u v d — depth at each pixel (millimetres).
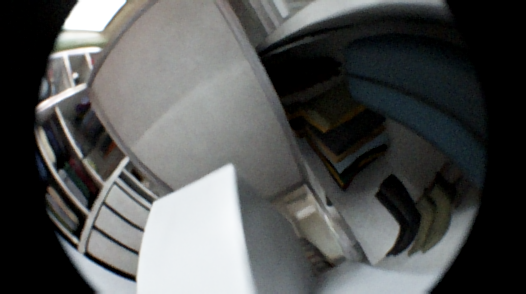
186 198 206
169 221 171
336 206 709
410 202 287
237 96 466
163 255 110
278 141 608
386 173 651
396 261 145
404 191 342
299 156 645
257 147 598
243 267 85
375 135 596
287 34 278
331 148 586
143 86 343
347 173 632
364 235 462
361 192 679
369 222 502
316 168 1029
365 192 662
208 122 489
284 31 279
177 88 393
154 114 410
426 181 318
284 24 254
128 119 375
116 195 435
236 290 64
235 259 95
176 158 530
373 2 52
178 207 194
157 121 427
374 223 477
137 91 341
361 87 259
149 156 487
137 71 305
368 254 356
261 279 87
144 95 360
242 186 216
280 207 2990
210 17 296
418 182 390
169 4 214
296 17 197
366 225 501
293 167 722
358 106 615
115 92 297
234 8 560
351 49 221
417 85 101
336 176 700
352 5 80
